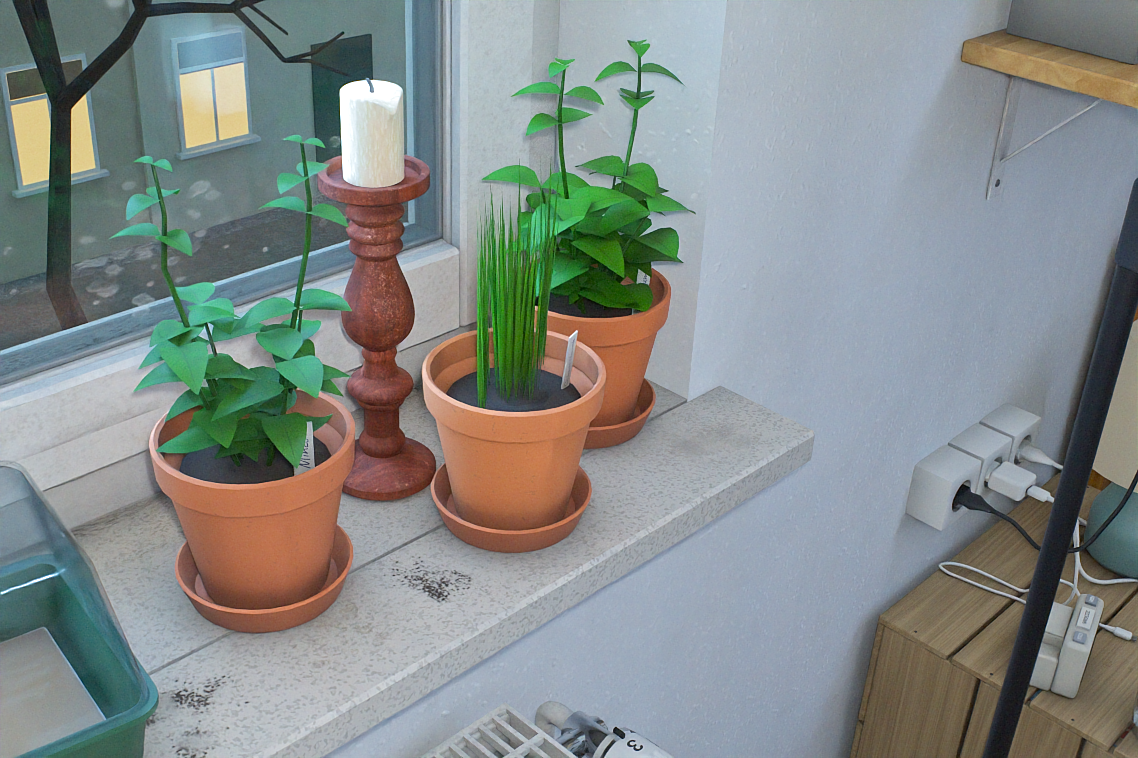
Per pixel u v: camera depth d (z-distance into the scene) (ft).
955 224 4.227
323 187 2.663
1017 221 4.580
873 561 4.793
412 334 3.288
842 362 4.016
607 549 2.861
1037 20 3.811
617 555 2.876
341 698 2.419
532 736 3.108
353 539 2.851
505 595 2.706
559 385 2.855
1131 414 4.746
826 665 4.849
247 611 2.509
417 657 2.528
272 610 2.516
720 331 3.448
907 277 4.119
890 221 3.898
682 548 3.737
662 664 3.916
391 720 3.058
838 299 3.847
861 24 3.382
